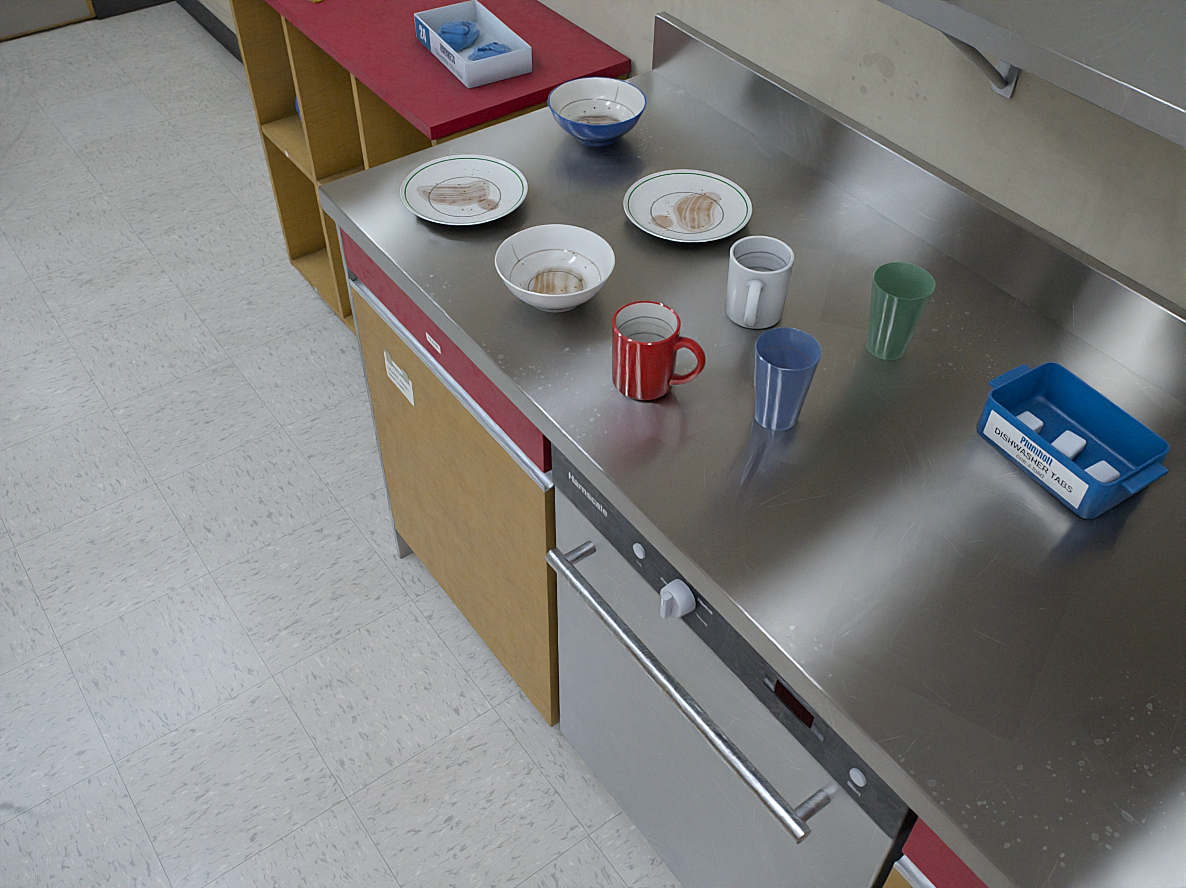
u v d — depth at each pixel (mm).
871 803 1081
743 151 1692
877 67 1497
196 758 1947
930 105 1451
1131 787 954
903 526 1160
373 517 2349
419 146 2138
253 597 2196
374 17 2037
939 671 1034
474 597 1931
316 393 2620
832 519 1166
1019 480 1210
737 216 1546
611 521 1308
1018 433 1198
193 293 2885
